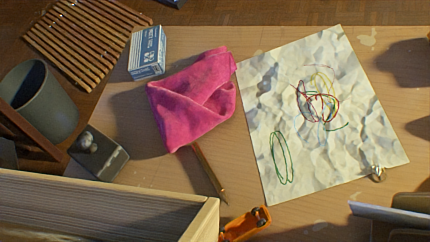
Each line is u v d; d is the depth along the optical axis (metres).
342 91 0.629
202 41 0.798
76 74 2.049
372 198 0.527
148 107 0.749
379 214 0.375
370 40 0.664
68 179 0.412
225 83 0.715
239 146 0.637
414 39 0.637
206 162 0.627
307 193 0.558
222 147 0.647
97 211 0.401
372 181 0.538
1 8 2.703
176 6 2.043
